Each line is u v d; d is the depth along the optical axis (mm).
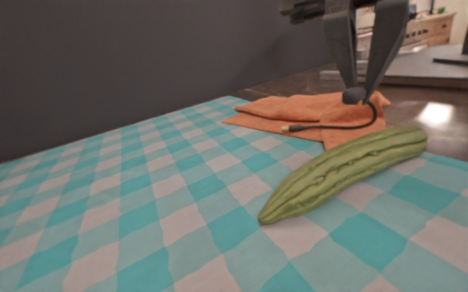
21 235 212
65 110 472
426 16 2699
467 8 2935
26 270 171
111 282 148
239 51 637
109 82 499
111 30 476
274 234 157
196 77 594
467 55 417
